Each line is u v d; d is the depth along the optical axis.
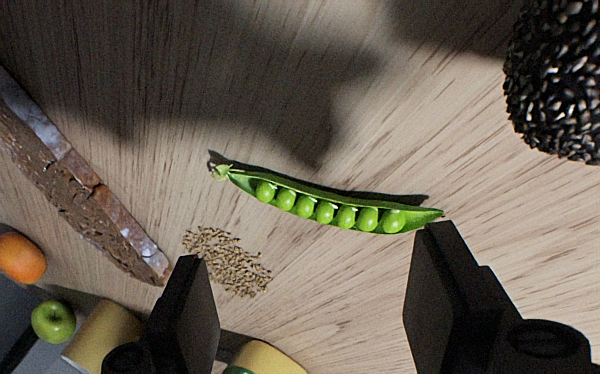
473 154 0.117
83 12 0.149
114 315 0.477
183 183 0.207
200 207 0.217
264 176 0.163
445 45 0.099
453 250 0.083
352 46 0.110
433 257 0.085
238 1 0.116
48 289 0.656
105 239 0.294
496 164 0.116
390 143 0.128
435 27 0.097
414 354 0.102
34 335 2.625
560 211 0.118
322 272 0.207
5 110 0.217
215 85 0.145
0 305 1.922
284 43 0.119
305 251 0.200
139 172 0.220
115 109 0.186
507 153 0.112
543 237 0.127
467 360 0.072
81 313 0.676
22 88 0.210
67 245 0.401
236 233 0.219
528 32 0.066
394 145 0.128
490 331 0.071
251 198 0.188
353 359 0.273
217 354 0.443
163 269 0.293
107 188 0.253
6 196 0.375
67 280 0.530
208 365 0.117
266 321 0.297
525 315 0.158
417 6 0.096
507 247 0.137
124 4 0.137
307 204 0.159
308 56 0.119
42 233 0.412
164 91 0.161
